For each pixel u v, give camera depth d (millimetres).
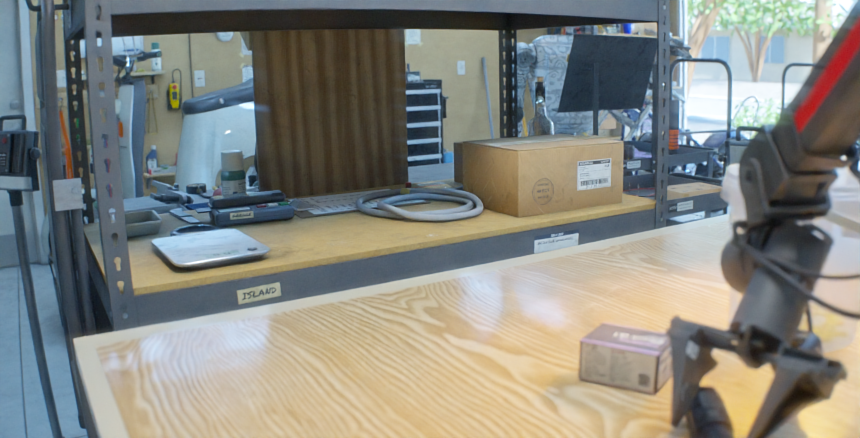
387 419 658
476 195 1661
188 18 1613
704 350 617
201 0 1055
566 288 1037
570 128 3546
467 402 690
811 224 579
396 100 2028
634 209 1627
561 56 3473
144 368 767
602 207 1621
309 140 1912
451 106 6160
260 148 1844
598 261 1173
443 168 2631
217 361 792
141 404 679
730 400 663
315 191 1945
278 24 1733
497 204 1591
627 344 703
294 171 1904
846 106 497
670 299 971
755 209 605
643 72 2635
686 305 943
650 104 4817
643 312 924
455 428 638
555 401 685
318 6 1157
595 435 615
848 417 605
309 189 1935
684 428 616
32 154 1856
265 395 707
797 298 567
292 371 767
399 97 2032
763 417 523
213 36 5005
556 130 3576
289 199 1783
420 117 5467
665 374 702
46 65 1045
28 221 4564
